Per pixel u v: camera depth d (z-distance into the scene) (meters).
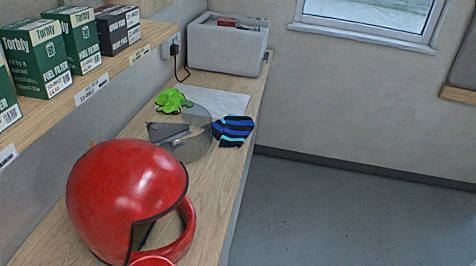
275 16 1.710
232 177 0.836
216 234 0.673
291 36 1.763
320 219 1.856
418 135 1.989
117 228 0.480
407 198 2.079
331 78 1.872
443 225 1.879
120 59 0.484
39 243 0.597
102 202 0.473
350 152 2.185
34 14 0.526
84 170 0.500
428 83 1.759
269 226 1.777
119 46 0.502
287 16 1.697
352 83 1.864
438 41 1.599
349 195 2.060
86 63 0.421
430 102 1.829
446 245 1.738
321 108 2.013
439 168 2.114
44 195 0.652
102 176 0.484
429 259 1.646
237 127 1.031
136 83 1.031
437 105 1.831
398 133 2.012
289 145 2.252
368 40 1.664
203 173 0.839
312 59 1.822
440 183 2.187
